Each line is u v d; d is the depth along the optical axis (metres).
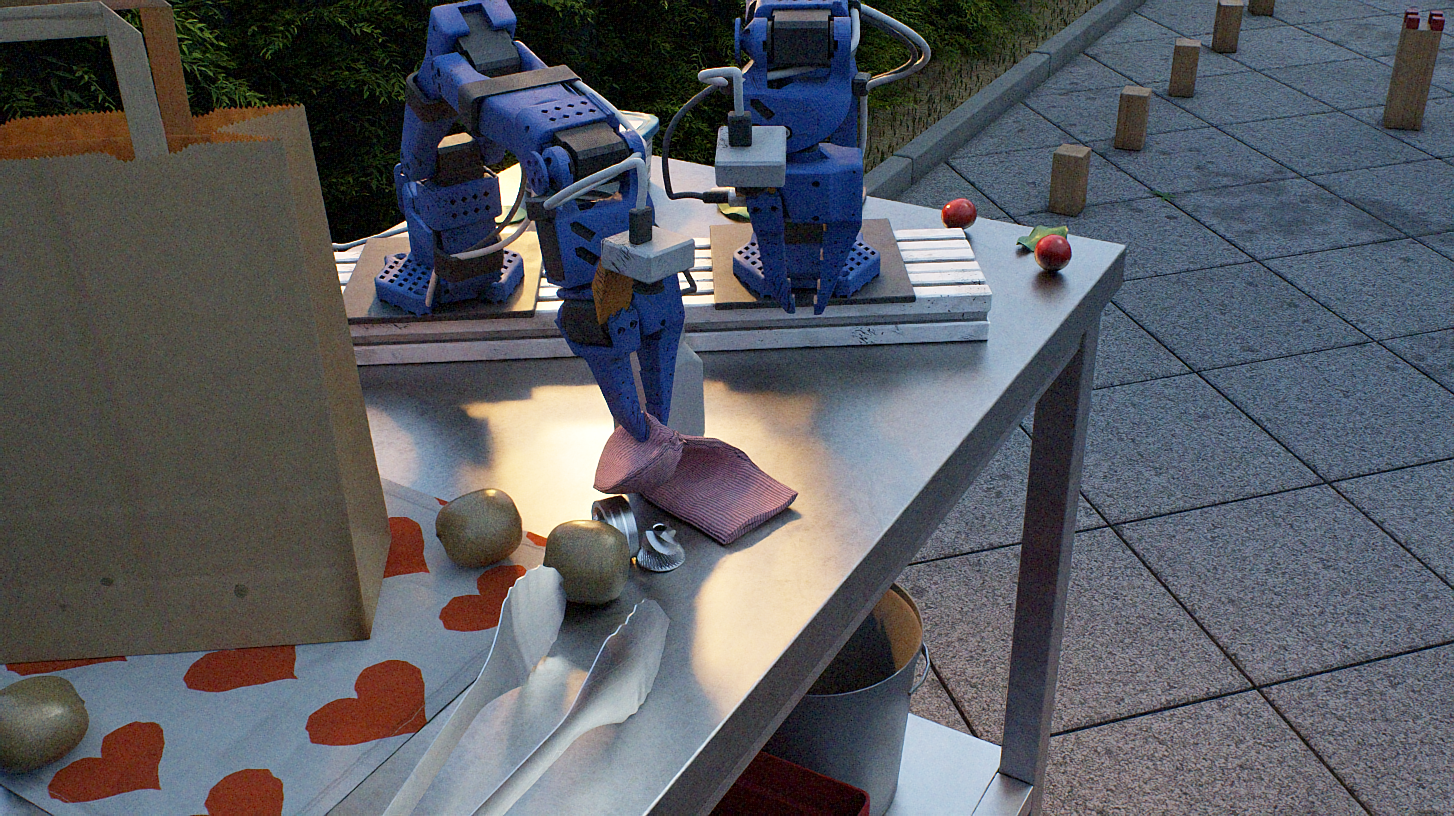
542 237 0.774
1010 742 1.467
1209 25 4.689
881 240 1.113
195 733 0.711
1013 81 3.974
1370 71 4.218
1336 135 3.742
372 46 2.266
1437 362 2.652
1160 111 3.942
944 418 0.964
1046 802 1.722
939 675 1.936
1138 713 1.858
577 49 2.791
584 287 0.778
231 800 0.671
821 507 0.874
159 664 0.759
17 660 0.760
